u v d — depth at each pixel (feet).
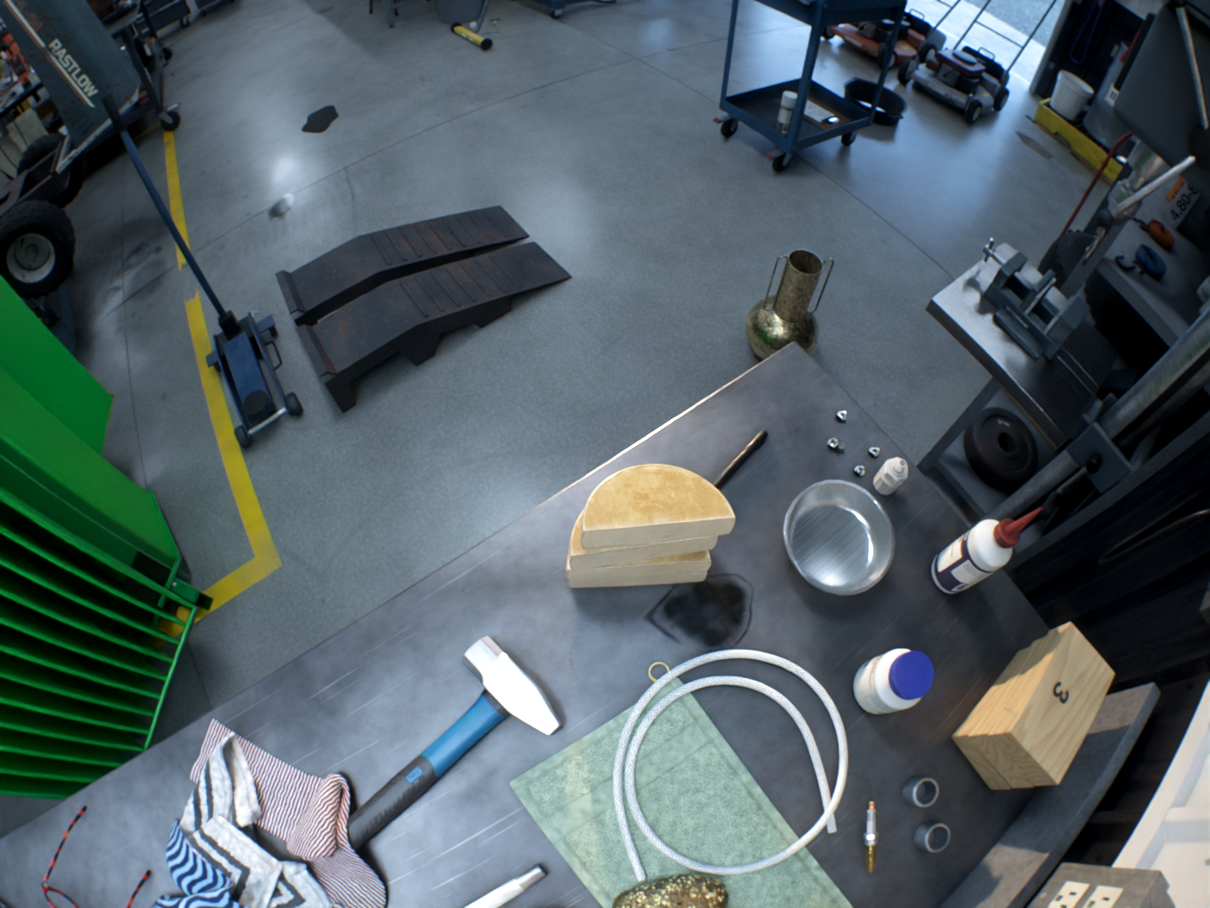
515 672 1.711
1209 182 1.113
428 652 1.854
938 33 10.053
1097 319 3.828
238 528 5.182
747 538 2.040
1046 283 2.192
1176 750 1.079
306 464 5.525
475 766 1.673
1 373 2.940
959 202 7.625
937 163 8.142
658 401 5.824
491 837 1.559
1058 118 8.970
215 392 5.989
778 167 7.566
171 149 9.112
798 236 7.028
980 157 8.399
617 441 5.614
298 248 7.114
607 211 7.225
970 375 5.992
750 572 1.980
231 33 12.685
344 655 1.839
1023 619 1.833
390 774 1.648
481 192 7.487
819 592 1.936
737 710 1.754
